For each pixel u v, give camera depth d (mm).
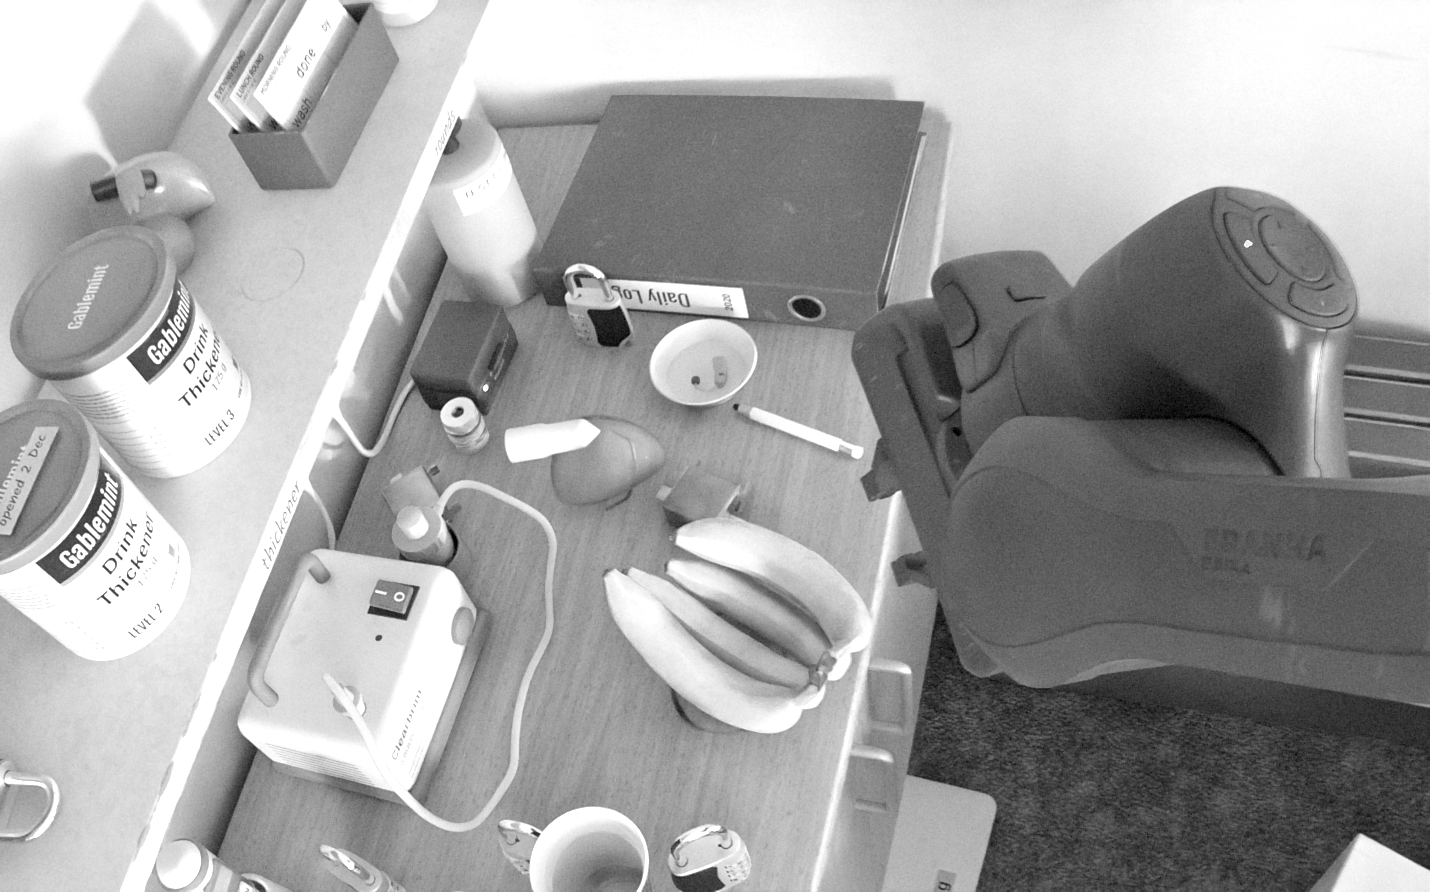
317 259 772
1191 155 1039
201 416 704
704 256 1080
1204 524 357
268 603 1124
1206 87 969
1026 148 1117
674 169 1145
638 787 952
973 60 1053
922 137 1103
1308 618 325
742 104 1156
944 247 1278
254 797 1083
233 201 832
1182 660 375
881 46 1080
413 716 968
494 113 1341
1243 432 433
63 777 673
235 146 791
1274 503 333
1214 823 1517
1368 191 978
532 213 1254
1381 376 1073
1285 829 1474
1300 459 414
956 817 1643
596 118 1297
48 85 798
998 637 446
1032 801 1631
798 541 985
